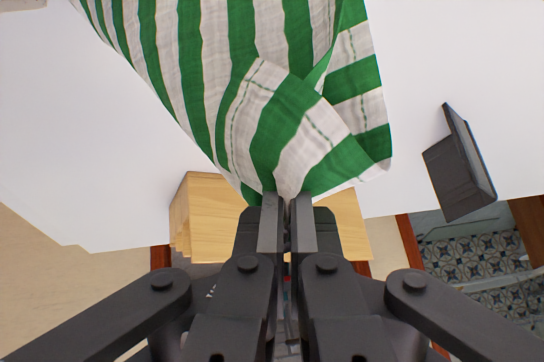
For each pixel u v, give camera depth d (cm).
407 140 53.9
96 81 36.0
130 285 8.7
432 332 7.7
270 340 9.8
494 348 6.9
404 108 47.0
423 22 35.2
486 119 51.9
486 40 38.2
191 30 18.1
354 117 14.0
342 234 58.6
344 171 12.7
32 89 35.5
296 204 12.1
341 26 14.8
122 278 179.5
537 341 7.0
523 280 497.6
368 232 191.5
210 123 16.8
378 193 69.3
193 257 47.6
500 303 504.0
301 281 9.0
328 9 14.5
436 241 464.5
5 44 30.7
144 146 46.4
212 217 51.0
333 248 10.7
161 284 8.5
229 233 51.0
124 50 21.3
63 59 33.1
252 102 12.6
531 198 240.9
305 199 12.4
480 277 446.8
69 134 42.3
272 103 12.3
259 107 12.4
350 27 14.6
